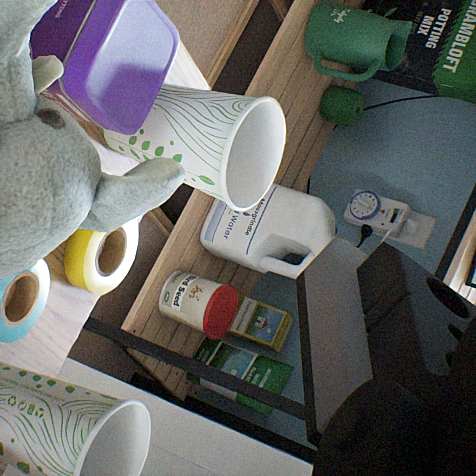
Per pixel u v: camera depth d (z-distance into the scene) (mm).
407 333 140
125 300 2478
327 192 2698
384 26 2430
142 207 623
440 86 2564
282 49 2441
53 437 821
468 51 2533
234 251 2316
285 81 2483
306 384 143
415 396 125
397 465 117
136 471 868
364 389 128
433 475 118
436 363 135
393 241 2590
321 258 162
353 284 157
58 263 925
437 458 120
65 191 571
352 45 2443
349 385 135
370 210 2587
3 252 572
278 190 2324
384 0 2655
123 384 2133
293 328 2573
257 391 2093
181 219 2306
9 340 869
